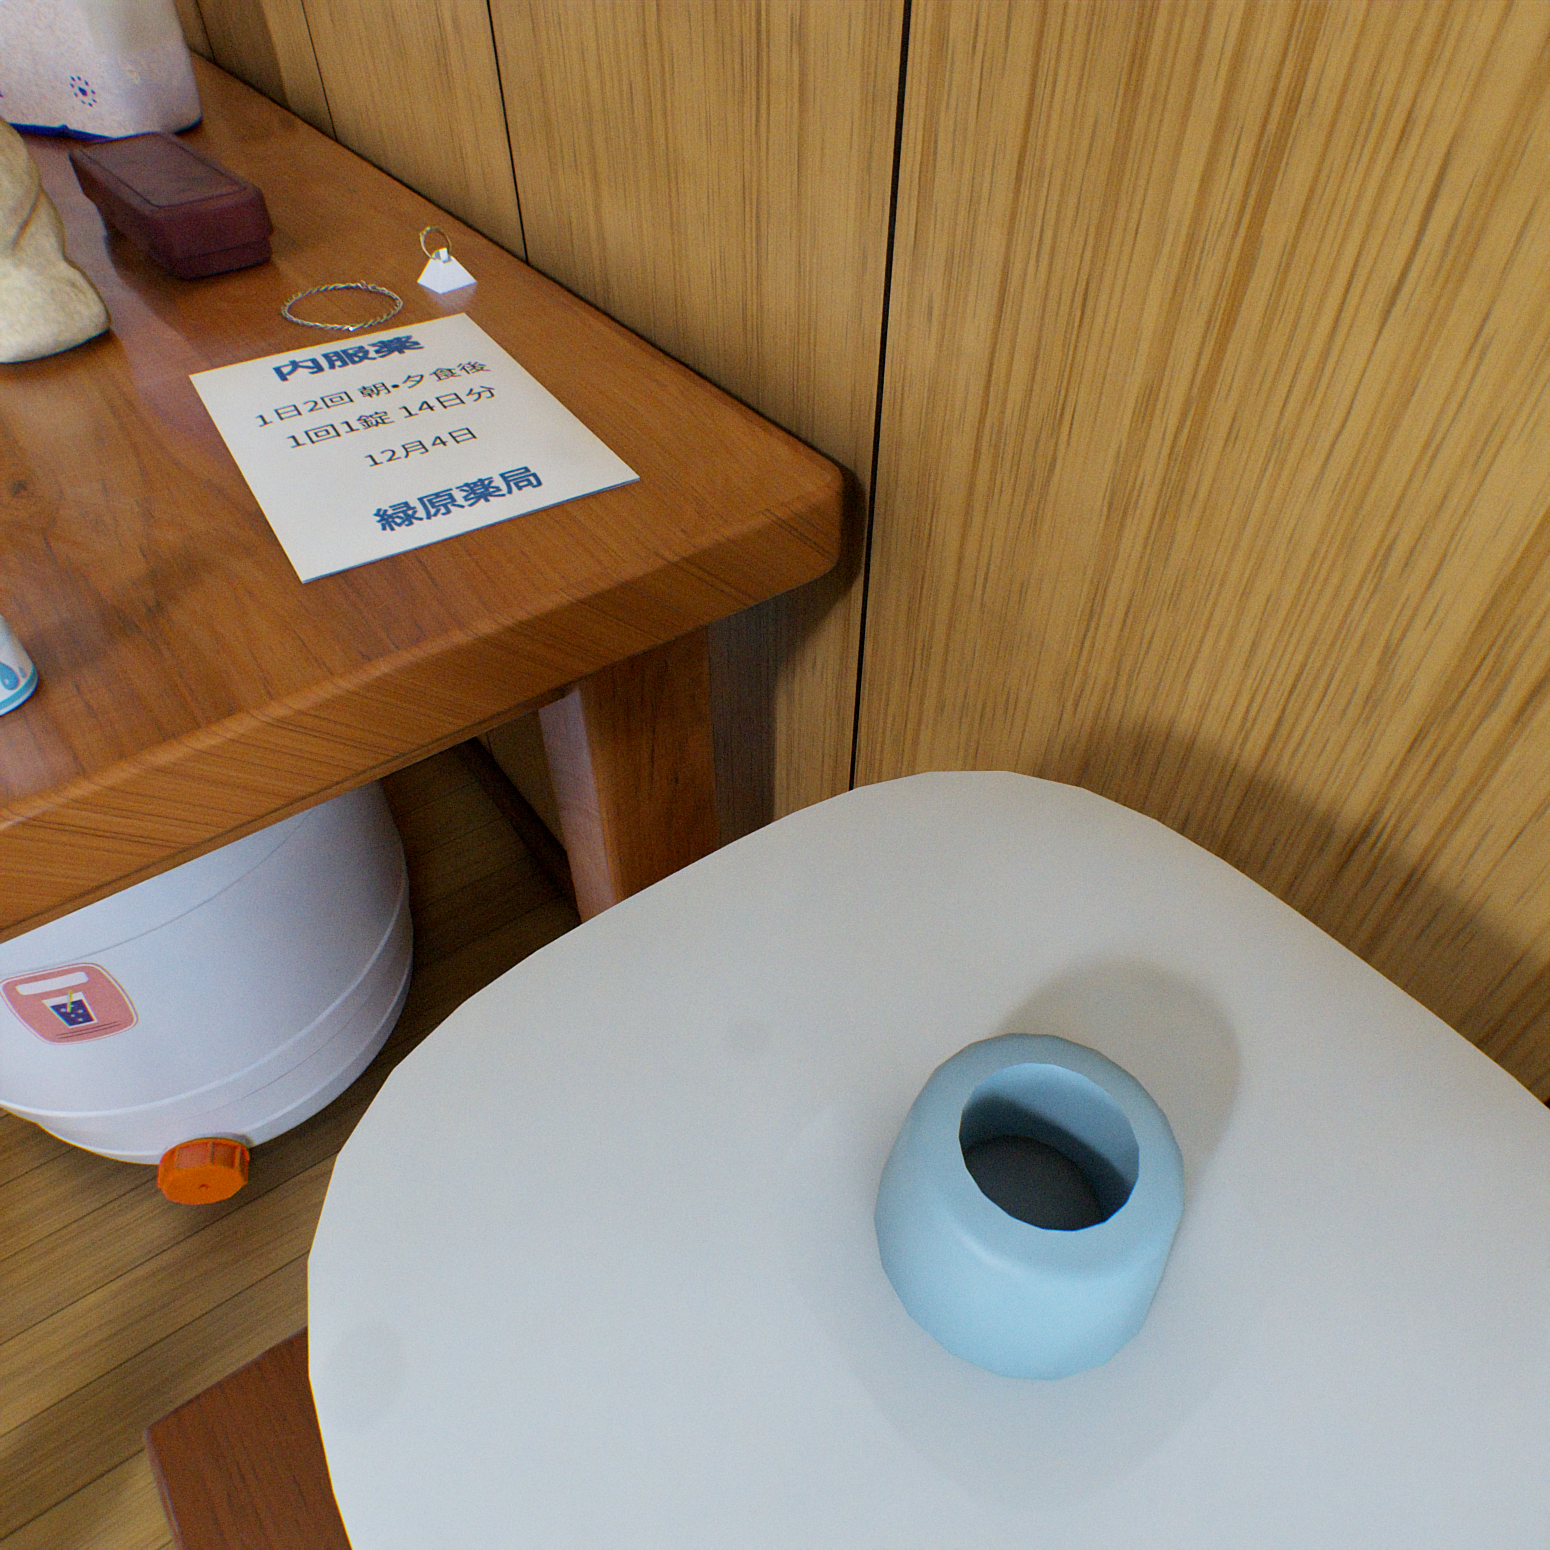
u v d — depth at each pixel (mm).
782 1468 136
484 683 384
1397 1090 176
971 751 481
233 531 412
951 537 429
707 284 493
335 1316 158
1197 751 371
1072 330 339
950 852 212
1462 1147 169
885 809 228
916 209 370
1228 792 368
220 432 466
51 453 455
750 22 397
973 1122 154
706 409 483
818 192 407
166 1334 894
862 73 364
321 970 893
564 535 410
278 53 842
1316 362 280
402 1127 178
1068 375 348
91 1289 919
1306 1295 151
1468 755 292
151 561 398
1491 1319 150
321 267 605
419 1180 169
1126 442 340
